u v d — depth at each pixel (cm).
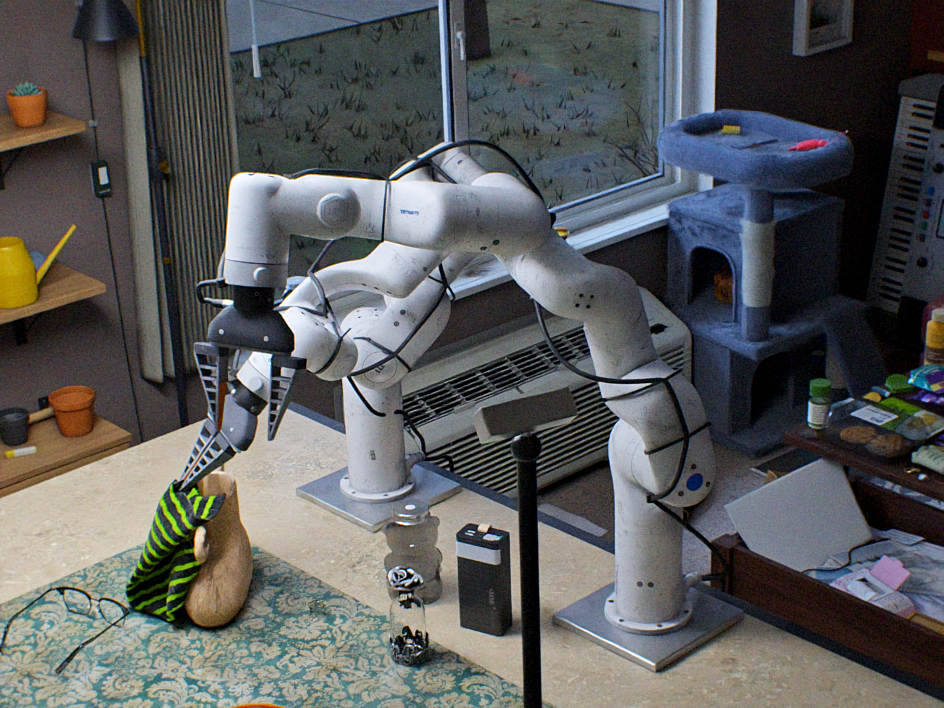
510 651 253.8
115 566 279.9
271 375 214.9
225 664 253.1
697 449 237.3
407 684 246.9
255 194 210.9
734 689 243.2
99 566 280.1
